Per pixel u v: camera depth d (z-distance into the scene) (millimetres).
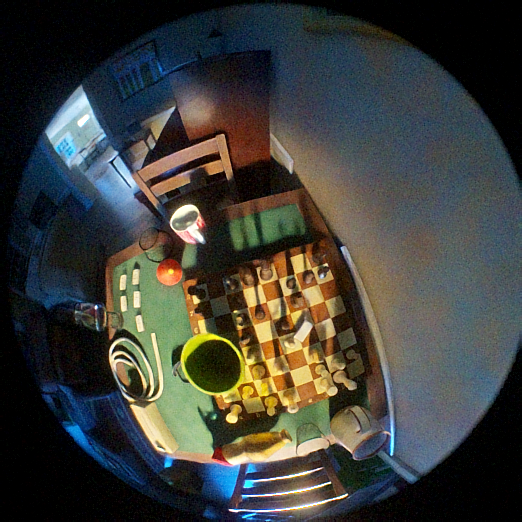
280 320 368
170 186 569
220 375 287
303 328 352
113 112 682
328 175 397
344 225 415
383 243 288
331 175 383
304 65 195
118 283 415
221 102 392
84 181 1394
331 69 150
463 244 108
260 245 450
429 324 189
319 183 461
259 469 589
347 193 351
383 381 319
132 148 1375
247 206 498
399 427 209
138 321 367
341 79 156
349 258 430
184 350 245
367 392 304
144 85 624
